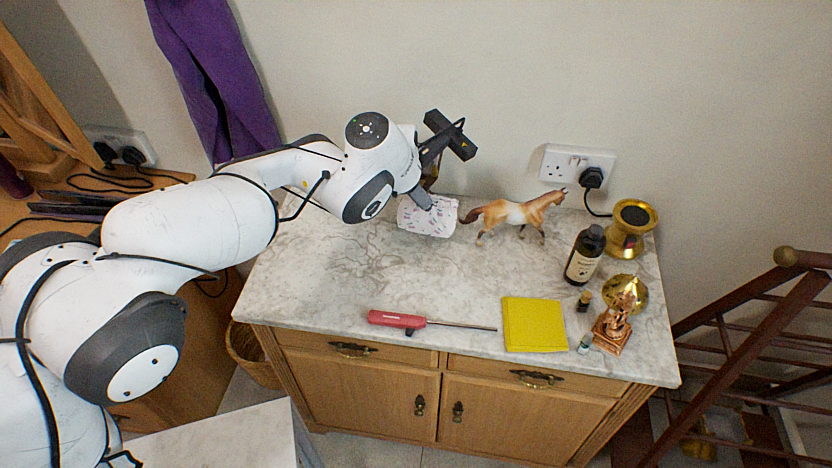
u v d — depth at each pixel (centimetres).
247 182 61.9
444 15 91.2
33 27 109.0
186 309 54.7
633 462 151.6
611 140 106.5
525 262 112.3
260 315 103.4
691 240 126.3
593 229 97.1
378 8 92.2
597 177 107.9
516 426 130.7
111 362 47.0
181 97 116.6
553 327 101.0
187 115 120.7
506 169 117.4
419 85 103.3
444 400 126.1
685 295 143.9
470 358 104.7
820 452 148.9
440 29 93.3
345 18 94.8
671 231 124.9
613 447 154.1
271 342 116.0
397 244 115.5
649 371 96.2
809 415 154.0
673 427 120.9
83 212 124.4
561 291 107.5
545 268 111.3
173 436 106.5
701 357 168.4
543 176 113.3
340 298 106.0
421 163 92.4
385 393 128.0
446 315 103.5
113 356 47.1
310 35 98.7
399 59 99.5
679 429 119.2
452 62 98.1
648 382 96.7
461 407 126.2
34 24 108.4
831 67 89.0
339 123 114.7
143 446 105.4
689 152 106.0
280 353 120.2
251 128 108.6
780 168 106.0
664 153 107.1
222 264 58.2
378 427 150.2
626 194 117.7
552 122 105.3
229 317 169.8
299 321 102.5
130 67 112.5
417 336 100.4
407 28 94.2
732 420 144.2
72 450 56.4
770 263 128.3
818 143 100.4
